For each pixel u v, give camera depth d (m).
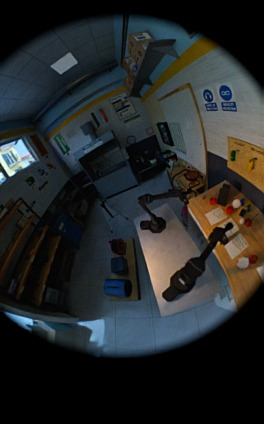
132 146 3.443
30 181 2.231
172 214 1.065
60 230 2.111
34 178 2.395
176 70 0.687
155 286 0.566
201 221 0.806
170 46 0.391
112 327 0.630
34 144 2.651
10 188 1.586
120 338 0.431
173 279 0.545
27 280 1.008
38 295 0.789
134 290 1.066
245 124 0.365
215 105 0.582
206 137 1.017
